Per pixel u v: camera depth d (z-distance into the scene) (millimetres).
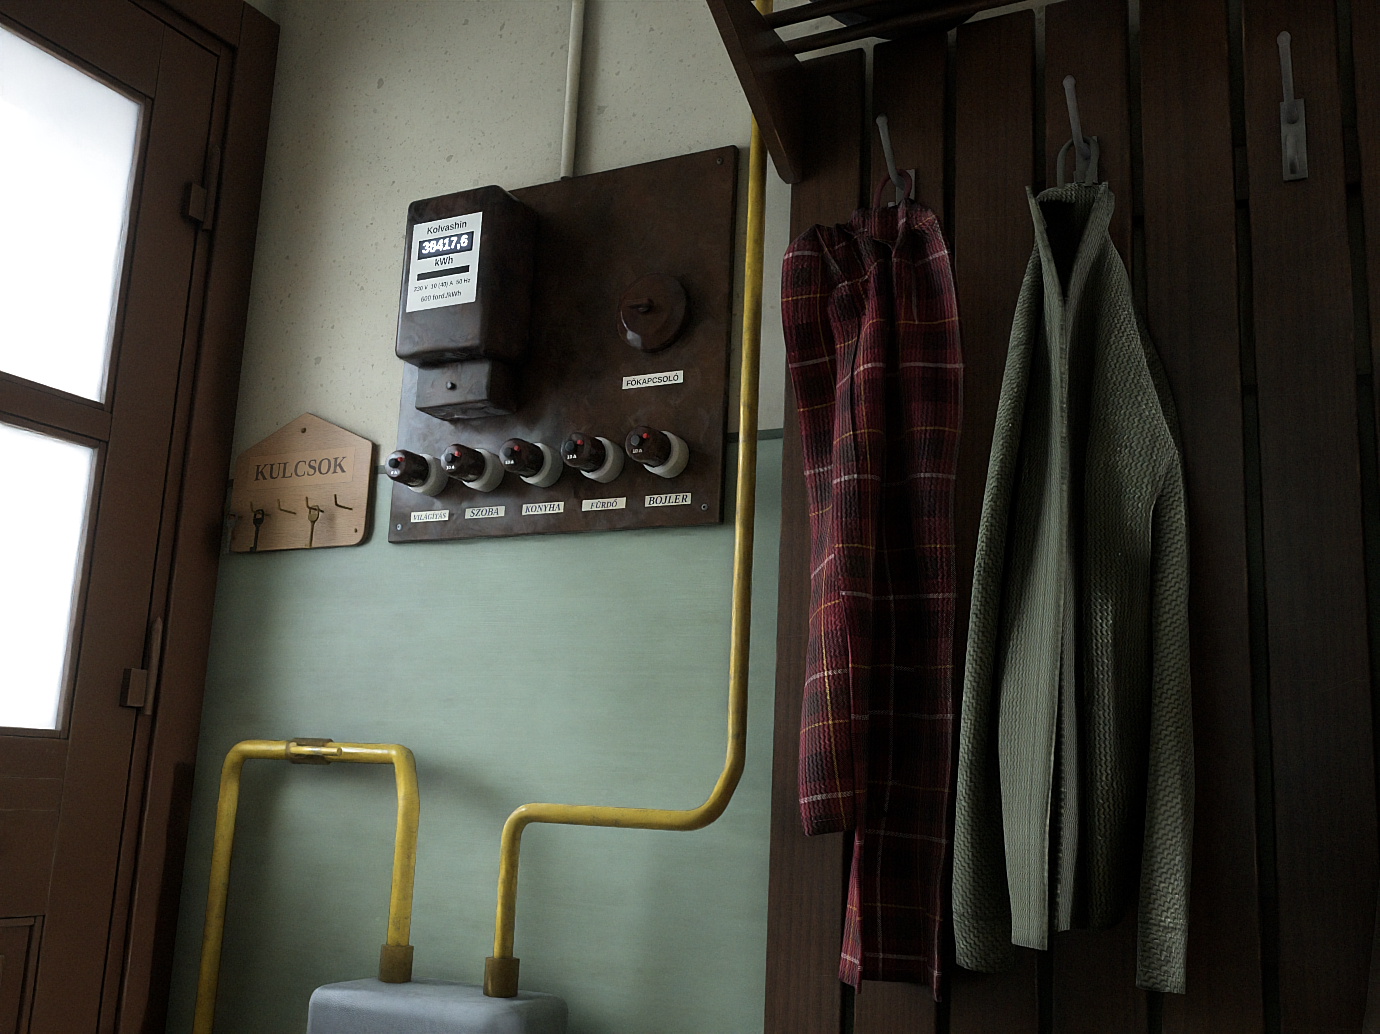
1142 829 1186
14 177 1748
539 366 1747
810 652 1359
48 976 1711
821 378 1463
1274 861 1219
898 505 1415
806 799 1298
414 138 1954
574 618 1663
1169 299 1359
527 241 1764
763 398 1598
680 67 1752
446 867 1680
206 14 2009
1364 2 1326
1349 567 1234
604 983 1547
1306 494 1263
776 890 1434
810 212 1576
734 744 1475
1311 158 1321
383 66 2014
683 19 1765
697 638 1577
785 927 1421
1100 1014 1260
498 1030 1401
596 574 1660
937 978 1265
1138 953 1123
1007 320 1436
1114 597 1200
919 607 1385
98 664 1800
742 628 1500
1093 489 1220
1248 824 1232
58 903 1729
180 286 1956
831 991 1384
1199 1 1405
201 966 1765
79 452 1813
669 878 1534
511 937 1502
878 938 1365
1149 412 1211
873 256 1436
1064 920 1140
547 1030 1477
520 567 1717
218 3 2031
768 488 1571
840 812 1289
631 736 1593
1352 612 1226
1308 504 1261
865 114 1608
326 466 1896
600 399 1692
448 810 1696
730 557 1577
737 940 1481
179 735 1895
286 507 1917
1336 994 1173
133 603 1855
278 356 1999
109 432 1836
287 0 2148
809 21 1671
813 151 1591
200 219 1975
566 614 1670
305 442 1925
